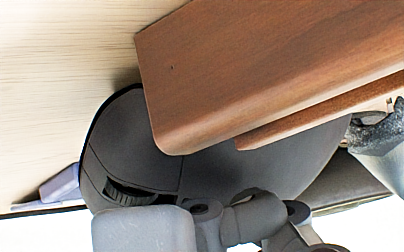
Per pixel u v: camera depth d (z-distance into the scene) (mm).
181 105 251
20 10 223
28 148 407
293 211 294
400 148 434
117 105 303
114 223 159
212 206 284
